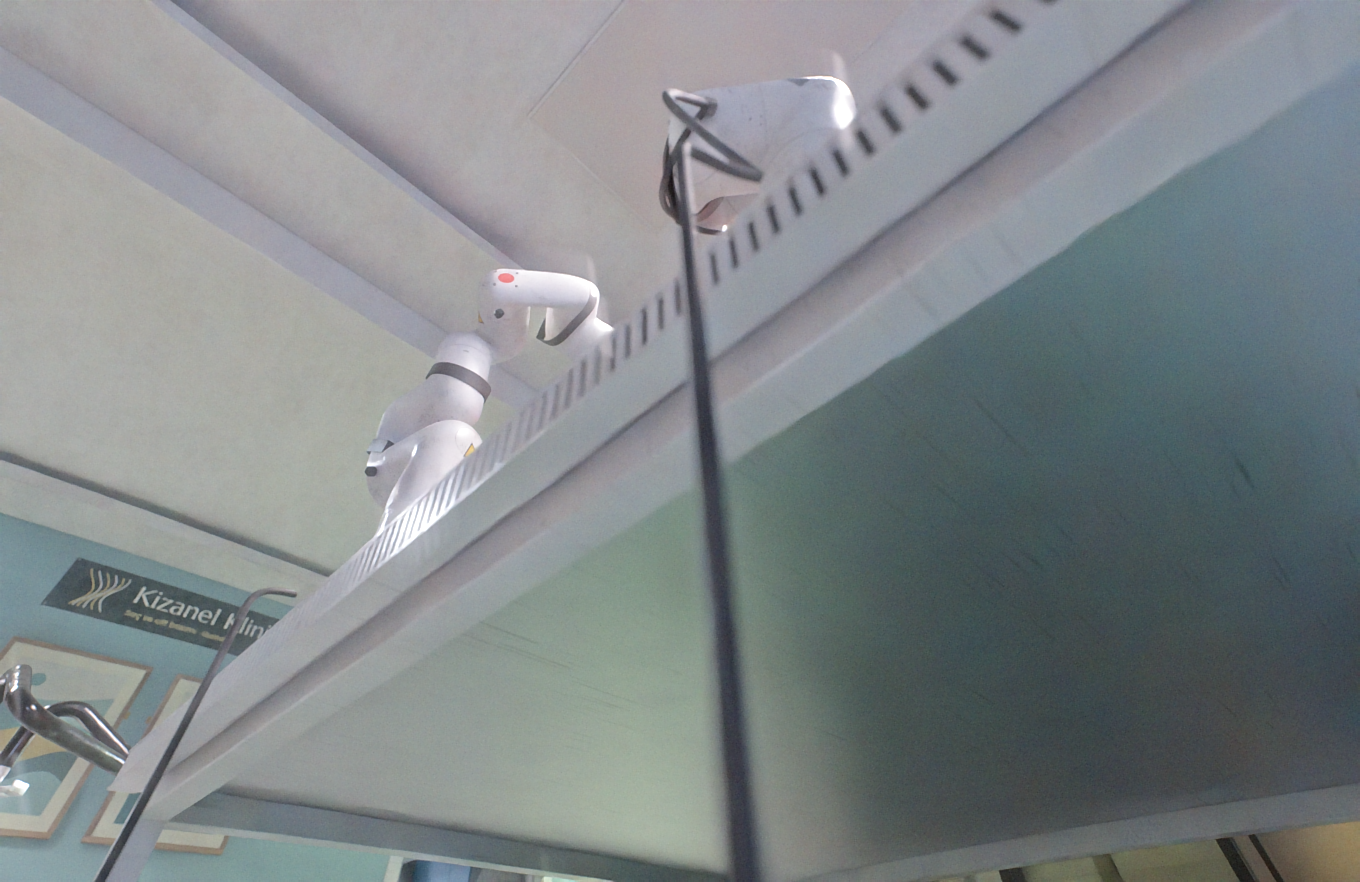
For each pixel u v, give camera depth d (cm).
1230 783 92.5
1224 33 21.2
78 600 313.6
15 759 118.4
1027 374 35.4
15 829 264.0
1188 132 22.6
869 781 89.4
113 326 251.7
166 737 68.9
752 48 198.4
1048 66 23.0
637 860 122.0
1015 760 84.2
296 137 202.1
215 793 84.4
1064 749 81.4
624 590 50.6
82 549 325.2
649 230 244.3
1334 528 46.9
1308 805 93.8
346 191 214.9
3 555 304.1
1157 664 63.4
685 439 33.1
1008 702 69.7
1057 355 34.4
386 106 210.3
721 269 30.2
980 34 24.4
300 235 225.8
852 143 27.2
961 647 59.7
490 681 62.3
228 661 344.3
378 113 211.7
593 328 108.8
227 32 194.8
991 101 23.8
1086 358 34.7
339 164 208.4
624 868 120.3
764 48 198.5
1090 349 34.2
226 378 271.7
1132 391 36.5
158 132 200.5
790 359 29.6
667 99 41.6
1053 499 43.6
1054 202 24.3
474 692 64.1
